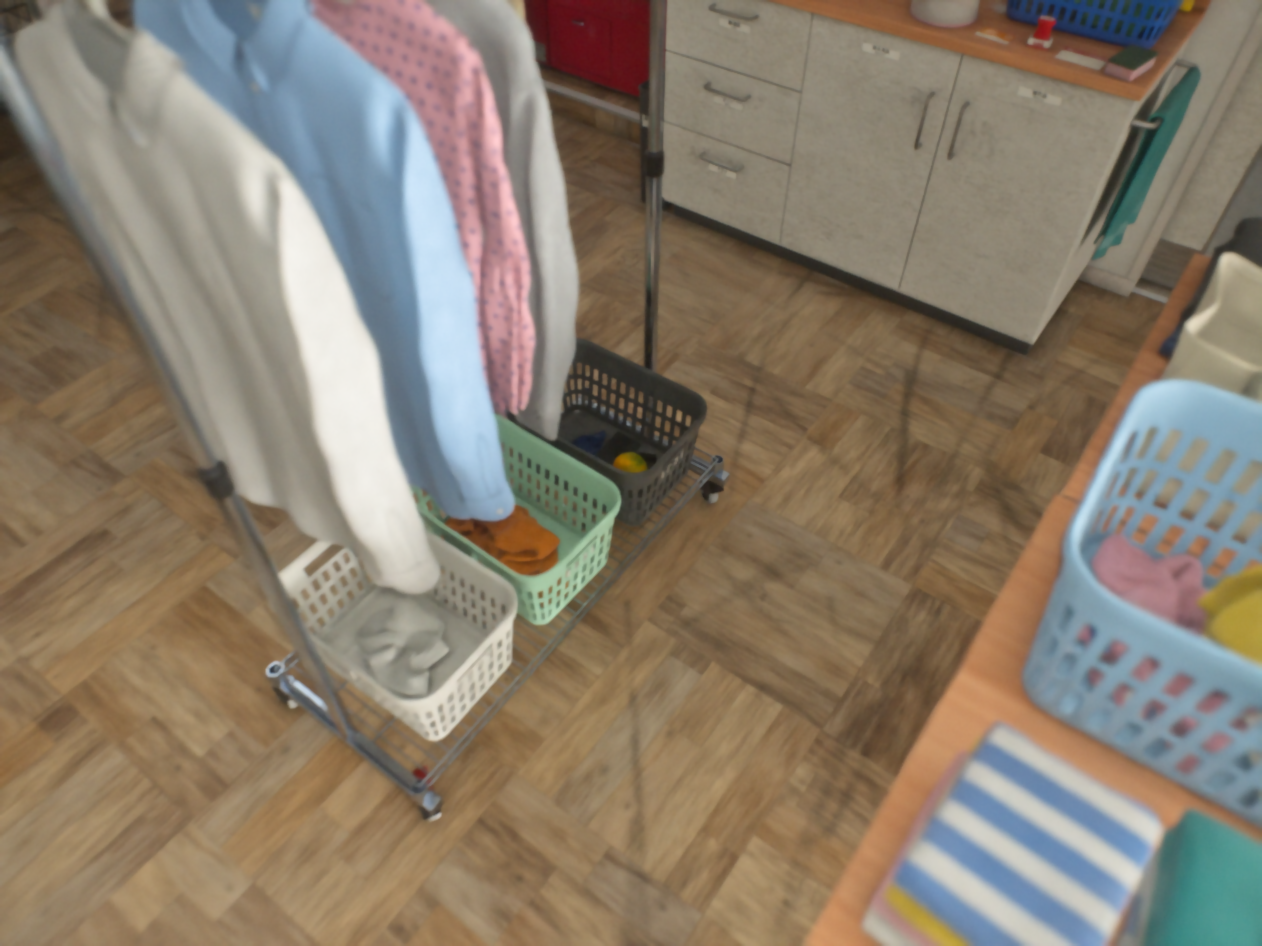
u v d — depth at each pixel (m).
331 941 1.637
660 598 2.127
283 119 0.995
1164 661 0.889
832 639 2.052
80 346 2.737
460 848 1.746
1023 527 2.265
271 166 0.805
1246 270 1.237
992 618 1.176
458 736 1.899
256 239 0.860
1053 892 0.784
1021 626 1.168
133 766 1.857
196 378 1.246
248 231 0.859
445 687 1.536
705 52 2.645
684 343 2.739
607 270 2.986
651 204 1.776
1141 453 1.274
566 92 3.606
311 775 1.843
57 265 3.013
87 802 1.808
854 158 2.564
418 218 0.956
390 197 0.968
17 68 0.787
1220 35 2.325
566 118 3.673
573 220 3.182
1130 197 2.285
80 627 2.078
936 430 2.491
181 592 2.142
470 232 1.124
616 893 1.690
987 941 0.766
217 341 1.168
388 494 1.094
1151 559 1.118
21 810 1.797
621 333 2.771
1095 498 1.019
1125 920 0.933
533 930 1.648
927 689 1.968
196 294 1.103
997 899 0.781
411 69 1.009
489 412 1.191
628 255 3.041
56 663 2.017
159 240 1.049
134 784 1.832
